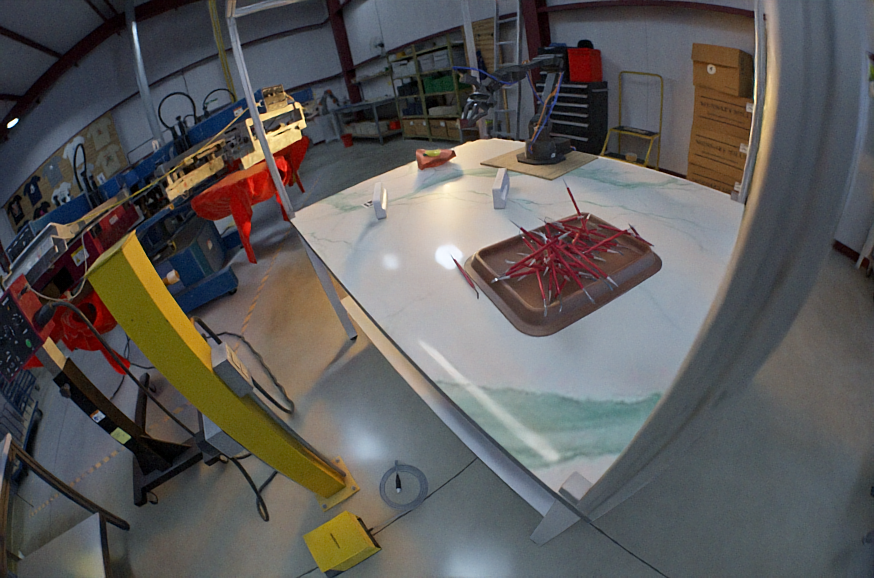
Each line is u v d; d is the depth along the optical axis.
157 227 1.936
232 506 0.866
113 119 3.773
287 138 1.609
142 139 4.626
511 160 1.241
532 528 0.778
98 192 0.925
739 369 0.081
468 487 0.936
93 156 3.623
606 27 2.310
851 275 1.083
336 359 1.514
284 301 2.001
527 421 0.388
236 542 0.735
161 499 0.814
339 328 1.701
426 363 0.497
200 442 0.557
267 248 2.785
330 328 1.711
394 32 4.800
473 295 0.614
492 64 3.519
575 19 2.498
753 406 0.847
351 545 0.696
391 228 0.909
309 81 7.022
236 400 0.574
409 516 0.868
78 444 0.923
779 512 0.460
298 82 6.842
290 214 1.141
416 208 0.997
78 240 0.606
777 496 0.513
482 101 0.914
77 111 2.814
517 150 1.359
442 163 1.353
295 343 1.647
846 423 0.502
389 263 0.756
